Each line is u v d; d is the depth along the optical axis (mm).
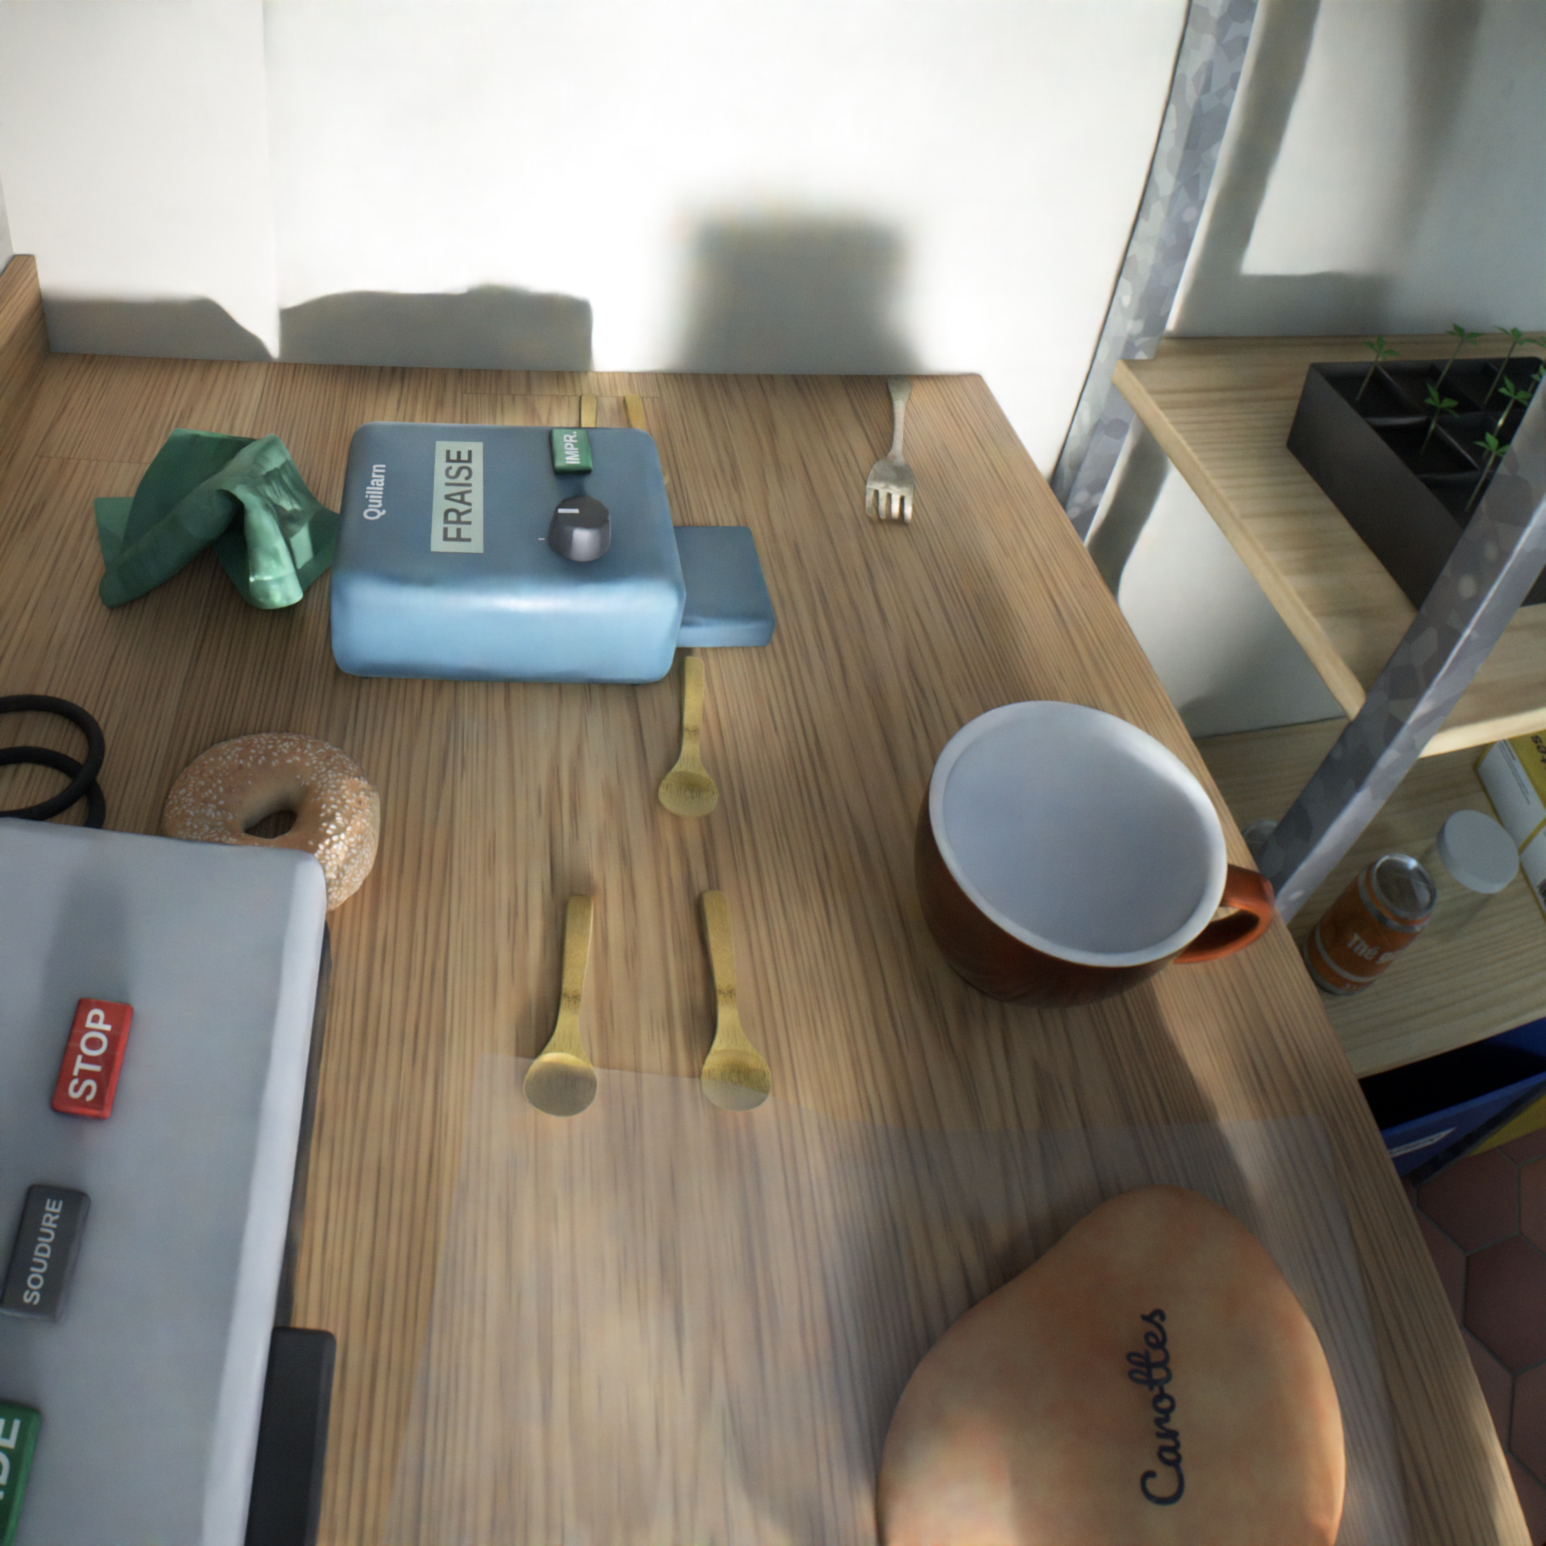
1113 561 749
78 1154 236
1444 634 345
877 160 626
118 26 626
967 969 317
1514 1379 505
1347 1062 273
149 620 520
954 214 636
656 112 625
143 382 695
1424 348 622
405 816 423
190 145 655
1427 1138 649
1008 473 593
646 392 679
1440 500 429
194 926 300
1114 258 640
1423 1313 187
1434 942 605
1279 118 588
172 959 290
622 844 407
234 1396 185
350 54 624
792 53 602
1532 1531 363
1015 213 633
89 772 426
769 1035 330
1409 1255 206
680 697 472
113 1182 230
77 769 434
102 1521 156
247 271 690
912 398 662
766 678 478
